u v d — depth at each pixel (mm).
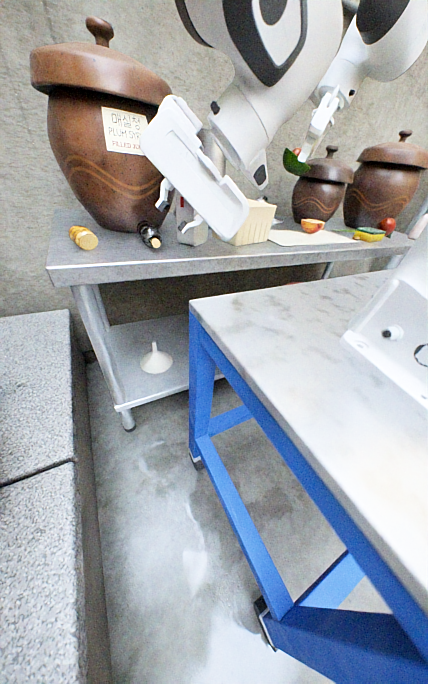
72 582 301
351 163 1034
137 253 418
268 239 605
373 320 252
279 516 597
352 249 642
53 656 256
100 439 702
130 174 413
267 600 350
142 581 479
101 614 410
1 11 443
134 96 354
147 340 859
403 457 164
